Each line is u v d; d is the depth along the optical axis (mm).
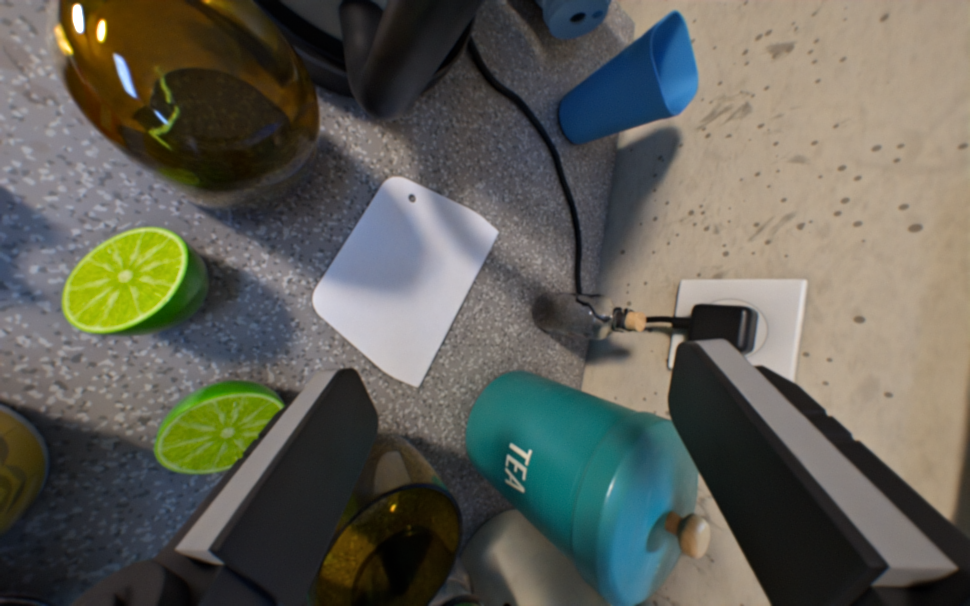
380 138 215
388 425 233
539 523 198
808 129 234
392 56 106
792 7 252
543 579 234
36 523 143
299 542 51
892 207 196
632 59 229
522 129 283
